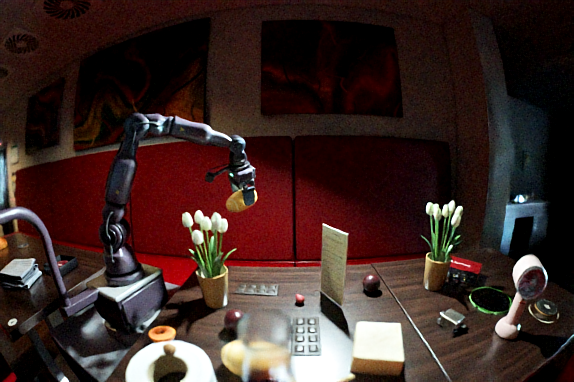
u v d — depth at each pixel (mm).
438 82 1560
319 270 780
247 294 630
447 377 271
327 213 1583
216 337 443
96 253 812
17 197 1671
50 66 1384
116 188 490
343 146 1573
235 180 721
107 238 476
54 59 1305
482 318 397
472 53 1198
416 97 1592
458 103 1536
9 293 325
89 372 314
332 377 334
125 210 526
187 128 577
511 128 2458
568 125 2088
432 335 397
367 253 1585
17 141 1690
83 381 416
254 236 1598
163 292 620
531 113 2380
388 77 1526
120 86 1559
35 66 1196
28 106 1559
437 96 1581
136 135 494
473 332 362
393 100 1555
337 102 1572
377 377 318
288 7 1492
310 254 1595
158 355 307
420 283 629
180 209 1603
